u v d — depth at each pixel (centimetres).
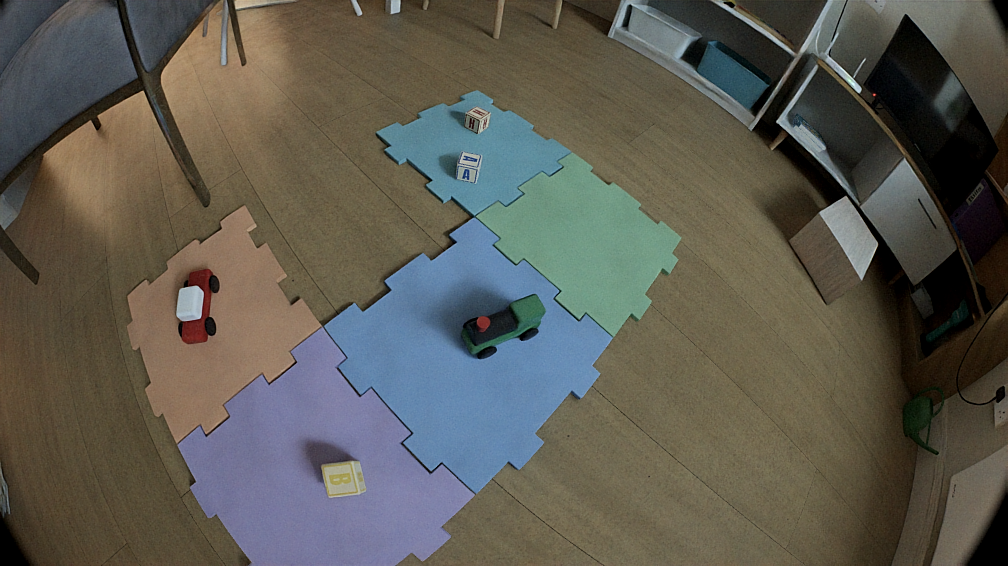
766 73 109.8
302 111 68.6
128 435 26.6
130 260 40.9
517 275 53.3
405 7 114.9
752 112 109.4
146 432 28.3
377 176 60.8
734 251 67.9
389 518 32.1
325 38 91.8
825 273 65.3
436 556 31.1
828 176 111.7
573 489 38.2
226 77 74.6
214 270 43.8
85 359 28.6
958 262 54.4
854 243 63.0
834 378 53.7
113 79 22.3
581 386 45.4
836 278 62.1
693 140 91.3
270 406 36.0
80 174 46.5
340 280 48.7
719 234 69.8
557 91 89.3
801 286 67.3
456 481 36.1
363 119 69.4
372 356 42.8
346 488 30.1
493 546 32.8
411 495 34.2
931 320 65.6
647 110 94.8
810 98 99.6
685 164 82.3
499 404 42.4
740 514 36.8
